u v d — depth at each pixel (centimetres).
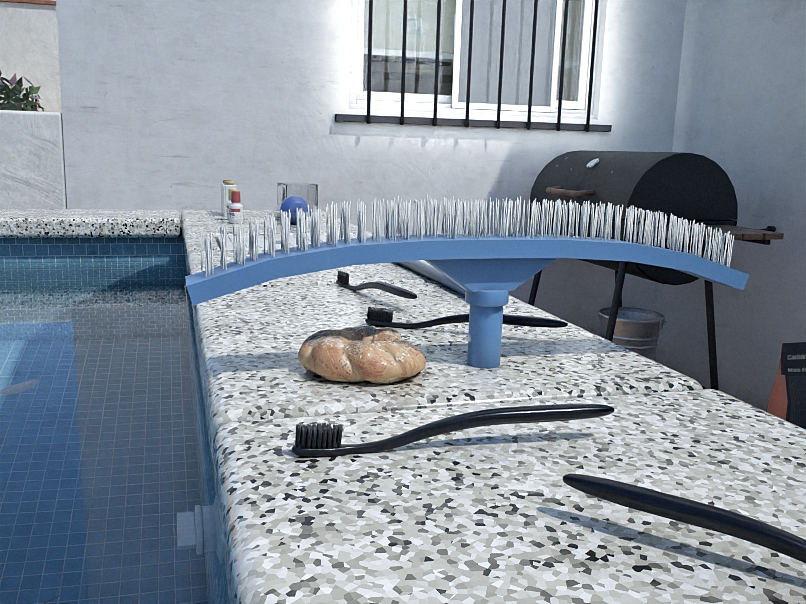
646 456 43.7
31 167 251.6
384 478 39.8
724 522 32.0
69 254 169.3
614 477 40.8
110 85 253.4
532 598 29.5
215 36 259.4
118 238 171.5
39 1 1136.3
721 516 32.1
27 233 163.9
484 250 57.7
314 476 39.8
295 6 264.6
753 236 214.7
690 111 304.1
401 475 40.3
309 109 272.6
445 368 60.2
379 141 281.7
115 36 251.0
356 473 40.3
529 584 30.5
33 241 166.8
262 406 50.3
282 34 265.2
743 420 50.2
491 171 295.9
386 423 47.8
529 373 59.5
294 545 32.9
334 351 55.3
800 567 32.3
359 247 54.9
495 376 58.4
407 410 50.3
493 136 293.4
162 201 264.9
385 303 84.6
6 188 250.8
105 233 168.2
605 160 256.0
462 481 39.7
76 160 254.9
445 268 58.0
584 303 318.4
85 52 249.5
